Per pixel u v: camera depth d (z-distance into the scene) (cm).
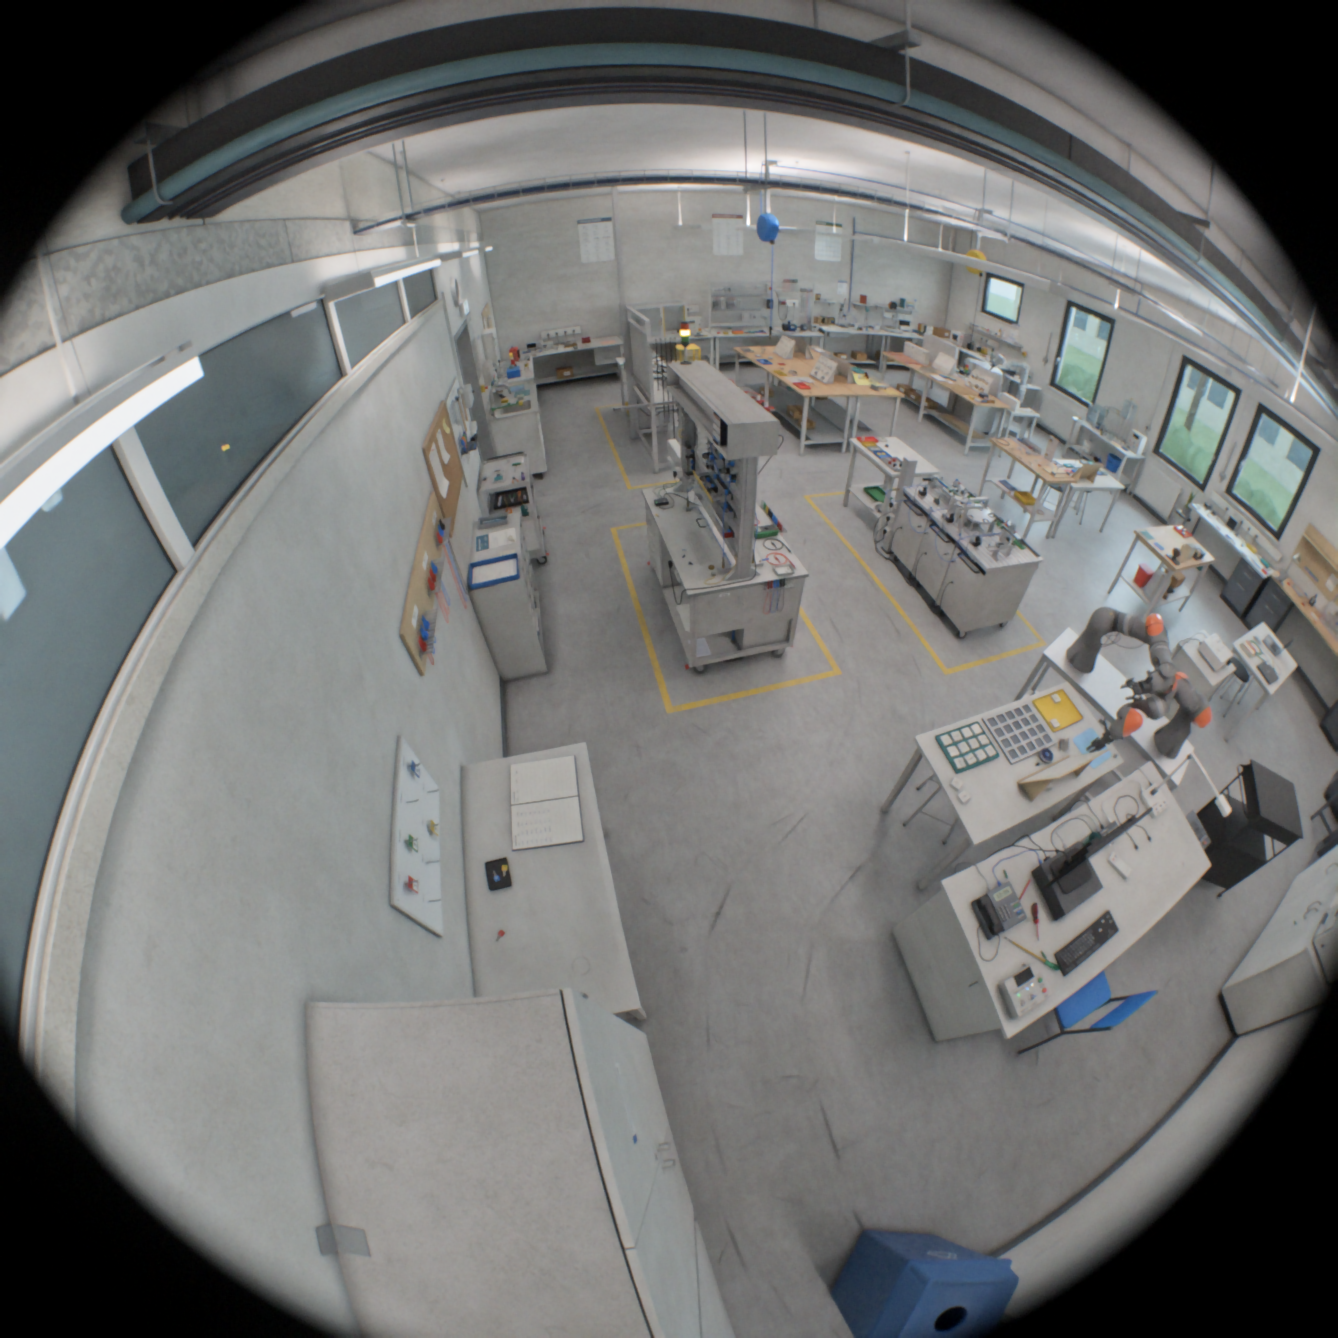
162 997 37.8
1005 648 384.5
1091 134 60.1
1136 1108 128.7
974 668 371.8
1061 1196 108.9
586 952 173.1
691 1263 80.6
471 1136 57.2
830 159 268.4
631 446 658.1
